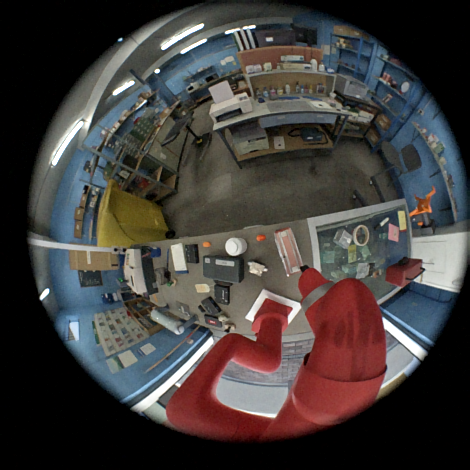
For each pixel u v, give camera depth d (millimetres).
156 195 1831
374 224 575
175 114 1744
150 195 1761
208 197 1651
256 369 104
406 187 563
